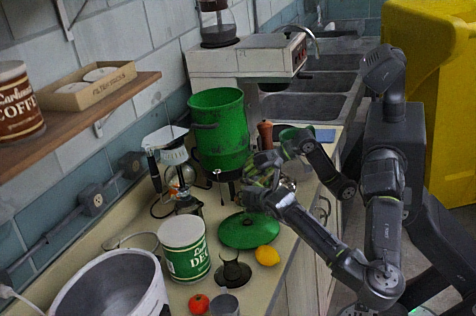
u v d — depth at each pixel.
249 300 1.221
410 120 1.322
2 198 1.157
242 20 2.519
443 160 2.452
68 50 1.334
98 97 1.170
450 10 2.155
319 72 2.847
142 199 1.694
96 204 1.424
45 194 1.288
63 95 1.111
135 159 1.603
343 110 2.270
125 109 1.602
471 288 1.426
